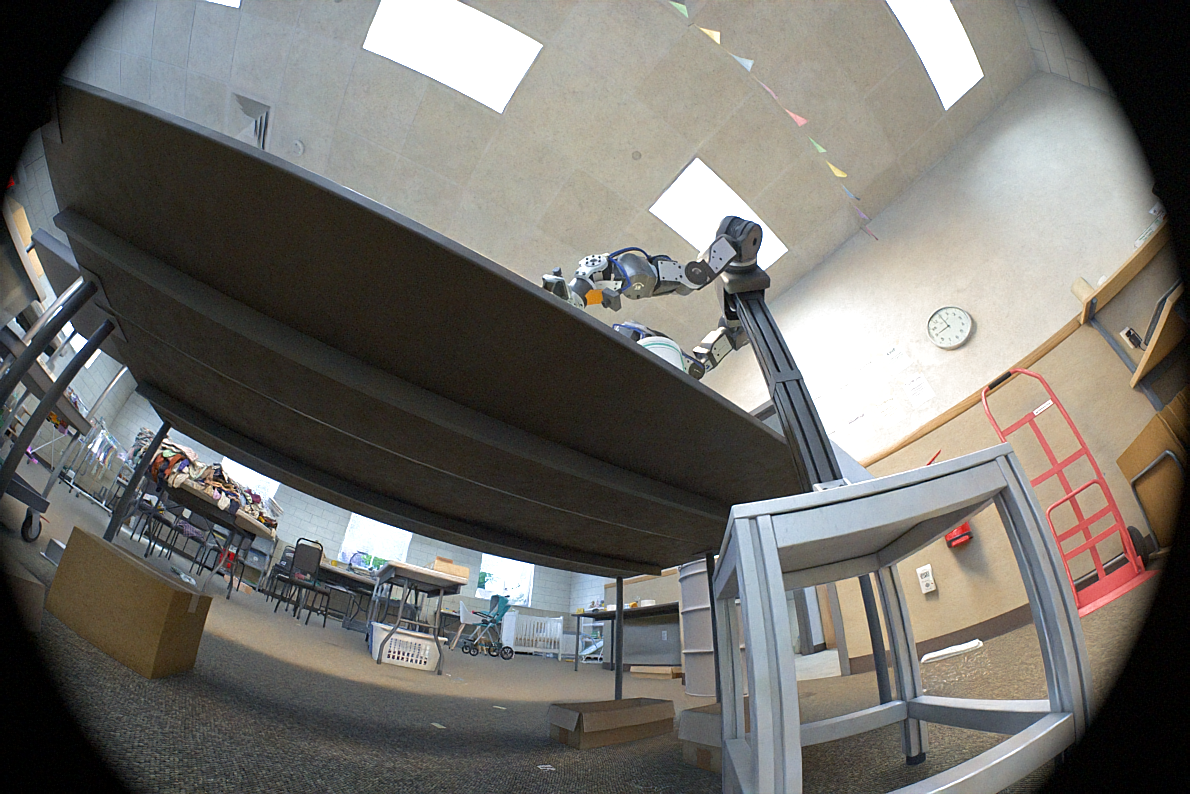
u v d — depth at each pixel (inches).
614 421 25.45
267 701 19.26
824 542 11.95
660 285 27.89
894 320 74.62
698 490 34.26
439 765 19.16
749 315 31.11
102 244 10.31
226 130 65.26
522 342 19.95
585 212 99.03
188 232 12.83
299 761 11.94
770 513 12.98
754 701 8.68
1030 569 7.01
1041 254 38.40
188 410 28.59
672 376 21.58
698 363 36.83
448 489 36.92
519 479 33.58
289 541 222.13
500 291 17.30
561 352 20.44
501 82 69.87
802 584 22.44
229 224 13.06
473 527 46.12
